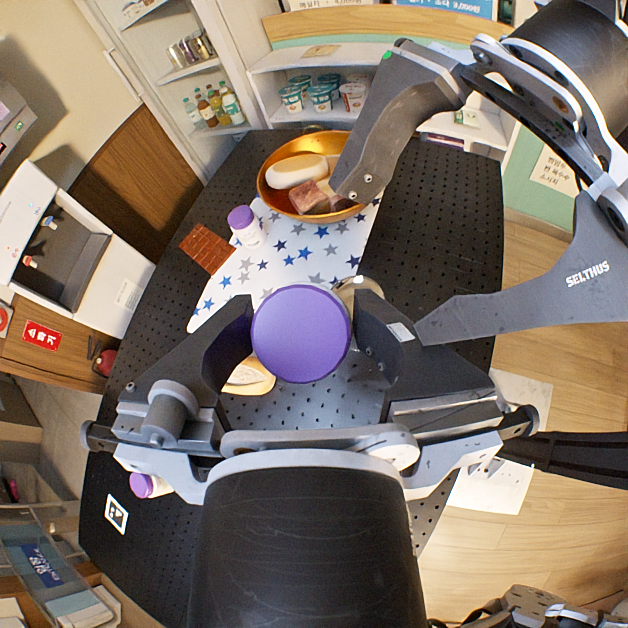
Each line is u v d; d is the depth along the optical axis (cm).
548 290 5.9
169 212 132.5
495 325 7.3
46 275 60.2
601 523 53.8
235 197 62.1
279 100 91.3
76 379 96.8
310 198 43.9
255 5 54.4
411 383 8.9
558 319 5.7
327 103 80.6
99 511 42.4
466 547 76.8
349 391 42.2
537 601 6.1
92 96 61.2
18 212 38.0
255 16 58.4
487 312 7.5
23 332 67.6
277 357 13.4
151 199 117.8
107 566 36.5
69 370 93.2
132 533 39.5
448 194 50.3
